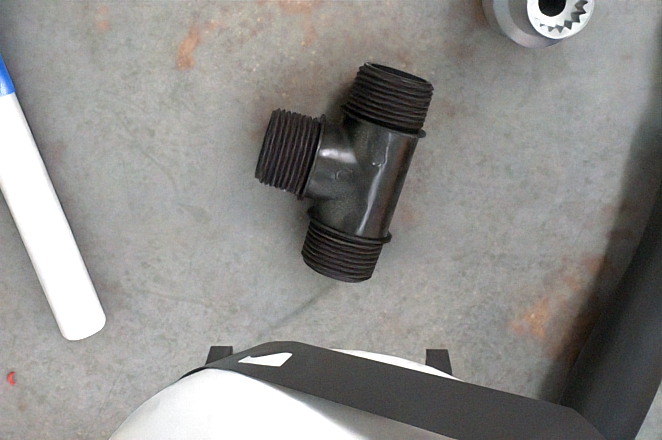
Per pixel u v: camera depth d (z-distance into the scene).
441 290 0.359
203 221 0.348
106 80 0.333
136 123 0.337
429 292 0.359
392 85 0.310
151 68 0.332
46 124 0.336
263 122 0.339
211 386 0.145
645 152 0.348
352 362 0.143
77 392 0.363
